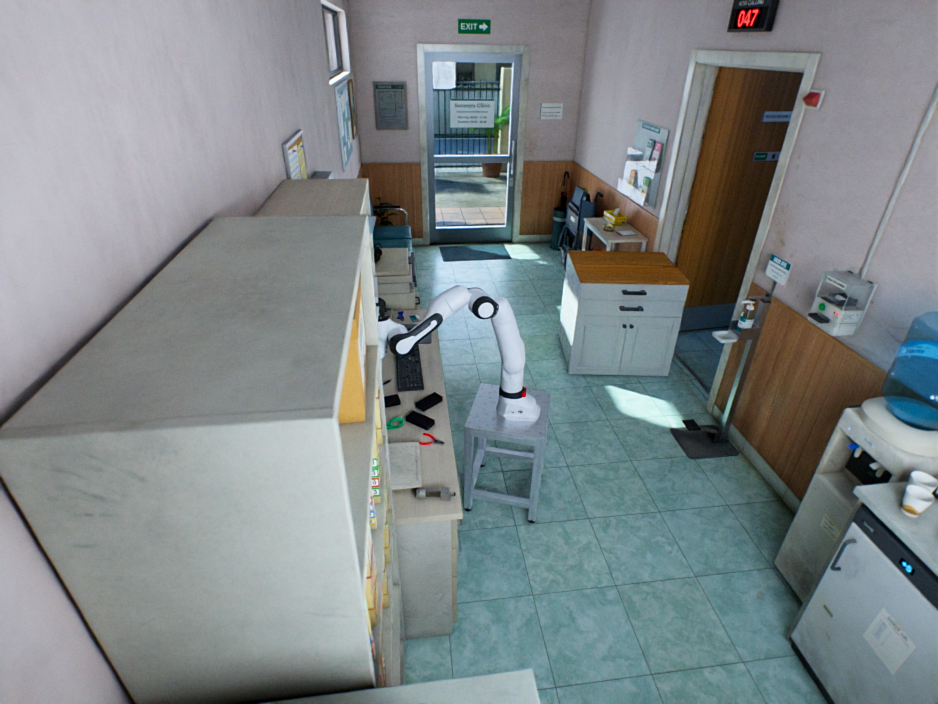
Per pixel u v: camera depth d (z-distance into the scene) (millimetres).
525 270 5836
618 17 4783
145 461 580
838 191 2459
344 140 4170
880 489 1793
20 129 641
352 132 4944
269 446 592
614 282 3633
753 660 2165
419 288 5366
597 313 3753
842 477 2217
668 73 3950
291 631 763
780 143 3932
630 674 2108
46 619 643
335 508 653
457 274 5705
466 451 2615
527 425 2557
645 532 2724
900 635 1672
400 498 1920
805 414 2727
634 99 4543
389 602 1457
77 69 761
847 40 2368
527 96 5805
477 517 2792
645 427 3472
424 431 2251
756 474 3106
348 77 4903
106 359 682
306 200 1755
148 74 977
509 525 2749
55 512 599
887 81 2184
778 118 3824
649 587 2448
